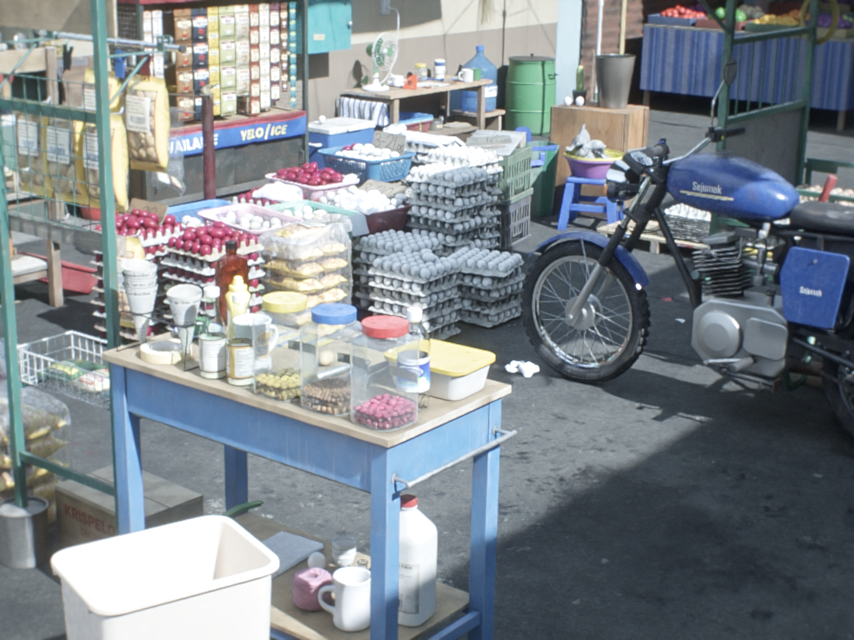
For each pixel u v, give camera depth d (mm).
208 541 3089
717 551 4109
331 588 3220
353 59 9891
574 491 4505
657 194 5127
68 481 4013
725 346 4969
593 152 8123
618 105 8285
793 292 4759
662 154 4847
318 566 3465
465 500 4423
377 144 7297
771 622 3710
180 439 4872
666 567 4005
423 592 3235
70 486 3980
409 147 7239
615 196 5054
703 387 5487
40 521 3921
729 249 4938
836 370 4848
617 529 4240
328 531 4191
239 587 2843
